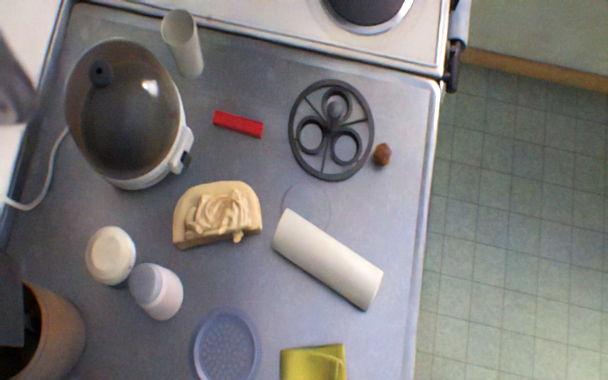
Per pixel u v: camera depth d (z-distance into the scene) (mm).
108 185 793
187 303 756
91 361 738
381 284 764
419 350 1620
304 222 738
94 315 751
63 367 691
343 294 726
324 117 819
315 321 752
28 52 240
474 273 1673
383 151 782
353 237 779
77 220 781
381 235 780
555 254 1688
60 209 785
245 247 774
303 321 752
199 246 774
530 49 1710
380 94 828
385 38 853
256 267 768
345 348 744
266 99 825
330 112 748
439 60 845
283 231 726
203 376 724
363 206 789
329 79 824
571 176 1745
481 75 1822
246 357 740
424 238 778
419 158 806
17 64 157
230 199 739
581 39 1616
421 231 780
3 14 218
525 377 1605
